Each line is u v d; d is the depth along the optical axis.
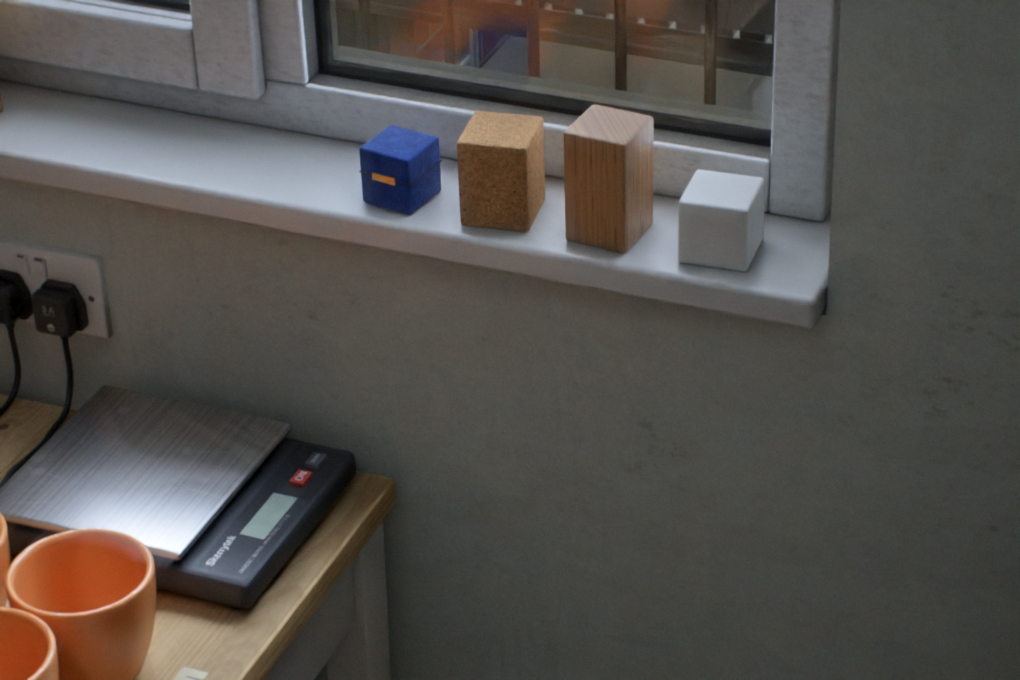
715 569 2.312
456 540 2.417
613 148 2.113
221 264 2.356
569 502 2.339
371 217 2.229
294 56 2.323
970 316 2.075
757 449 2.226
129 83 2.413
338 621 2.366
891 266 2.080
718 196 2.120
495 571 2.418
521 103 2.288
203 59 2.337
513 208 2.188
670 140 2.228
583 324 2.230
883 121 2.015
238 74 2.330
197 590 2.213
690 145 2.219
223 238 2.339
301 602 2.228
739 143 2.219
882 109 2.010
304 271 2.322
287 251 2.317
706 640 2.359
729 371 2.195
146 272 2.396
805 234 2.182
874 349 2.126
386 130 2.248
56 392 2.522
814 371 2.161
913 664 2.280
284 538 2.249
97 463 2.323
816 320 2.107
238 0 2.288
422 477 2.393
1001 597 2.205
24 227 2.426
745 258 2.123
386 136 2.238
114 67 2.381
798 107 2.148
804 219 2.204
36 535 2.262
